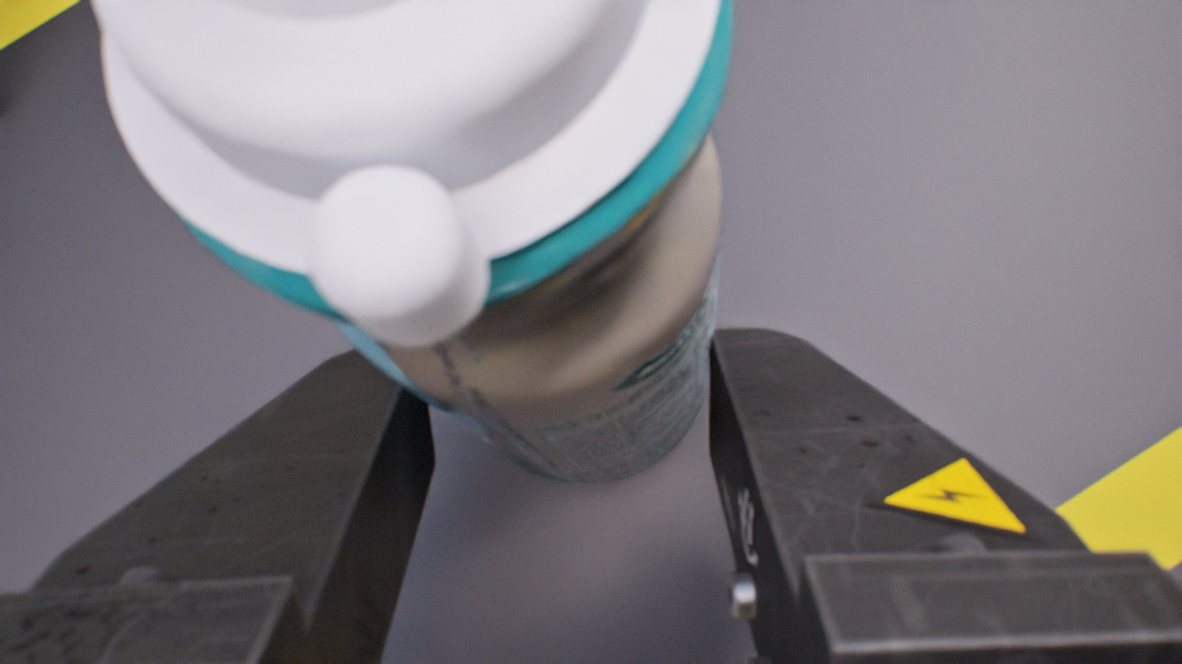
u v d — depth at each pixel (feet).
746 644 0.592
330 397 0.463
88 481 0.676
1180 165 0.643
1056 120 0.662
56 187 0.748
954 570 0.286
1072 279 0.630
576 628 0.607
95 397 0.693
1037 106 0.667
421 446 0.511
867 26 0.701
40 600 0.295
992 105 0.671
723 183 0.680
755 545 0.388
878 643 0.258
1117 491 0.589
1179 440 0.593
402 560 0.453
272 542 0.352
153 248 0.722
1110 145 0.653
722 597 0.601
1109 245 0.633
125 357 0.699
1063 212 0.643
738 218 0.671
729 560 0.607
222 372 0.686
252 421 0.444
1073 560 0.289
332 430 0.431
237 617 0.282
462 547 0.630
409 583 0.628
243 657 0.266
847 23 0.703
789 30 0.707
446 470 0.646
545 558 0.621
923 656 0.258
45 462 0.684
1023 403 0.612
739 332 0.511
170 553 0.350
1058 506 0.592
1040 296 0.630
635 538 0.618
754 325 0.648
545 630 0.609
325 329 0.686
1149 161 0.646
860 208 0.662
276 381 0.679
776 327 0.646
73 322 0.713
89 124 0.761
